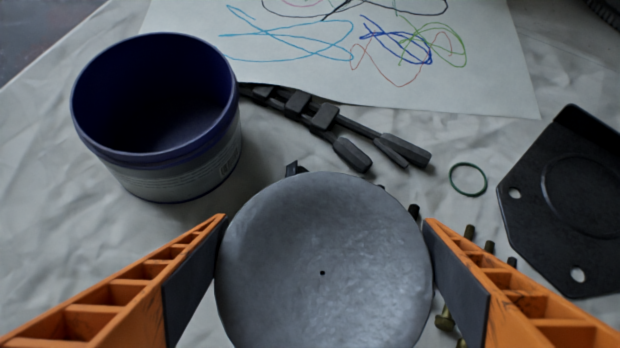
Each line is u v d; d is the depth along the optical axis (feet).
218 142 1.026
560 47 1.557
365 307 0.471
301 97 1.307
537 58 1.518
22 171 1.193
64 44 1.446
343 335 0.461
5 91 1.328
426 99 1.395
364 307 0.471
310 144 1.285
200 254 0.435
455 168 1.265
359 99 1.378
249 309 0.470
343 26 1.555
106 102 1.167
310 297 0.479
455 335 1.019
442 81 1.439
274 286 0.485
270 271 0.492
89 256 1.077
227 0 1.604
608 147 1.300
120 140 1.246
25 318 0.991
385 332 0.452
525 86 1.444
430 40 1.536
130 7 1.563
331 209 0.518
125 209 1.149
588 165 1.277
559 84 1.458
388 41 1.526
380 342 0.447
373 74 1.441
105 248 1.090
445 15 1.611
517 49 1.534
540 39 1.574
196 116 1.302
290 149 1.272
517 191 1.234
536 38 1.575
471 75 1.459
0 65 4.748
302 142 1.287
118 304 0.336
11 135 1.254
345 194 0.514
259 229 0.506
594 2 1.643
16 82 1.349
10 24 5.097
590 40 1.594
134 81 1.220
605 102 1.426
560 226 1.166
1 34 5.003
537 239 1.143
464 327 0.375
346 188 0.517
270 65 1.400
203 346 0.981
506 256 1.129
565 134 1.334
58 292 1.027
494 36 1.564
